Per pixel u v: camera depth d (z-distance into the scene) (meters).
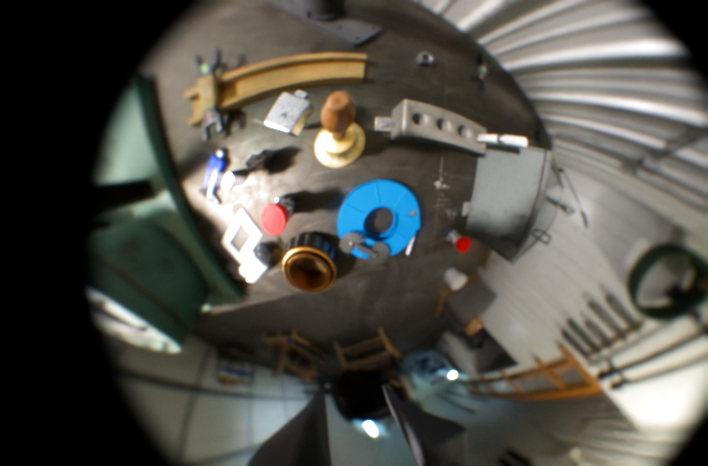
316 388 2.492
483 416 2.382
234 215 0.079
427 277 2.014
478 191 0.323
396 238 0.276
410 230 0.283
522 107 0.223
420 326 3.181
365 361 1.807
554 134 0.338
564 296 1.150
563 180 0.917
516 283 2.047
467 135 0.183
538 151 0.145
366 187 0.193
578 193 0.774
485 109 0.200
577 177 0.709
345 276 0.284
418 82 0.121
